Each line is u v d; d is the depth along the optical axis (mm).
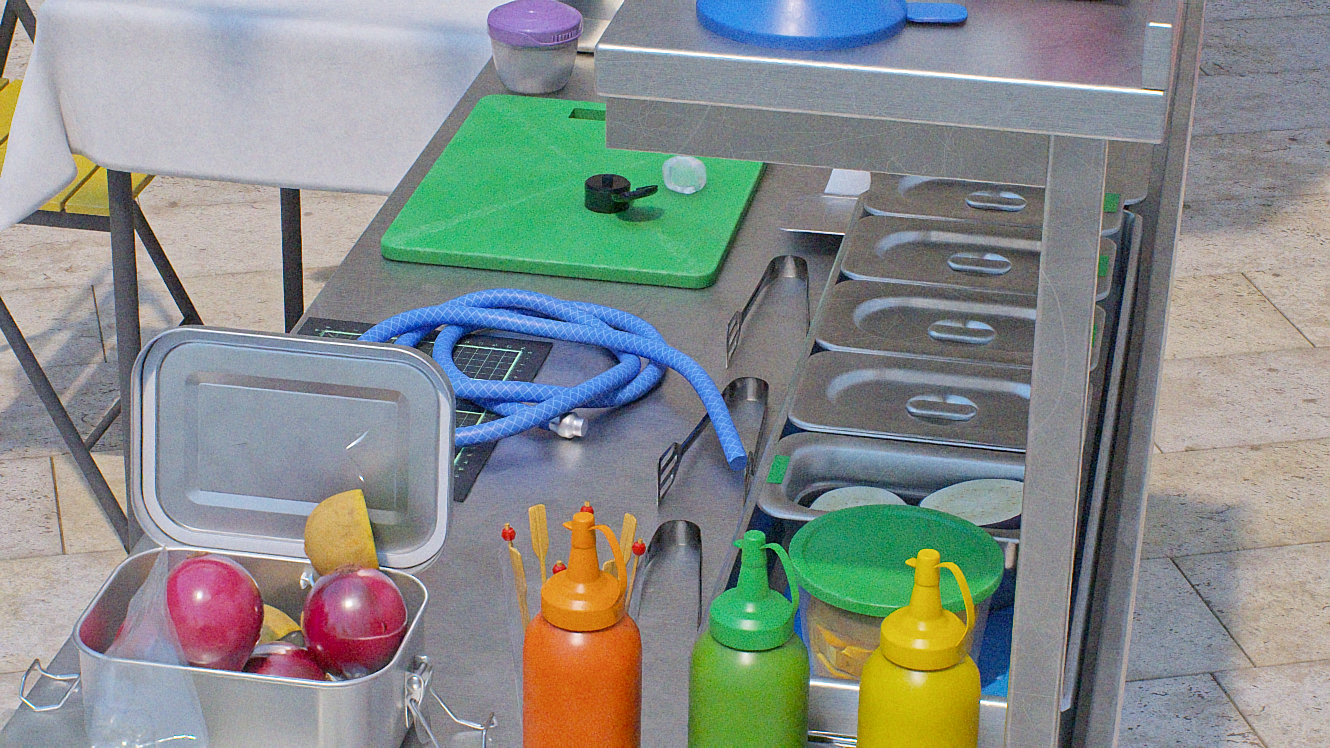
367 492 1772
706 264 2301
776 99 1384
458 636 1834
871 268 2083
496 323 2185
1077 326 1420
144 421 1783
